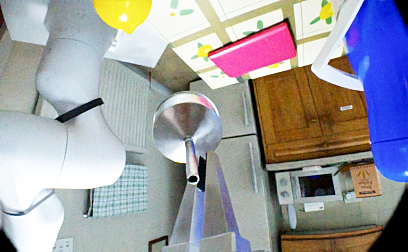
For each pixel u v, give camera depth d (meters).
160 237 1.528
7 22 0.431
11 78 0.850
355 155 1.109
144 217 1.435
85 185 0.311
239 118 1.561
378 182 1.189
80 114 0.315
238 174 1.428
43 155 0.249
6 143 0.217
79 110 0.311
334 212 1.524
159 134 0.201
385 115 0.169
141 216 1.412
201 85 1.838
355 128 1.185
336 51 0.365
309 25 0.301
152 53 0.602
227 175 1.464
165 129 0.197
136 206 1.278
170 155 0.213
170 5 0.263
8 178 0.222
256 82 1.620
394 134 0.156
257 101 1.566
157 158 1.728
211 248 0.103
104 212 1.057
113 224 1.186
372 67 0.185
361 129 1.171
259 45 0.329
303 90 1.422
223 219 0.114
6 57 0.826
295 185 1.388
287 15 0.285
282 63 0.404
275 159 1.369
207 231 0.115
